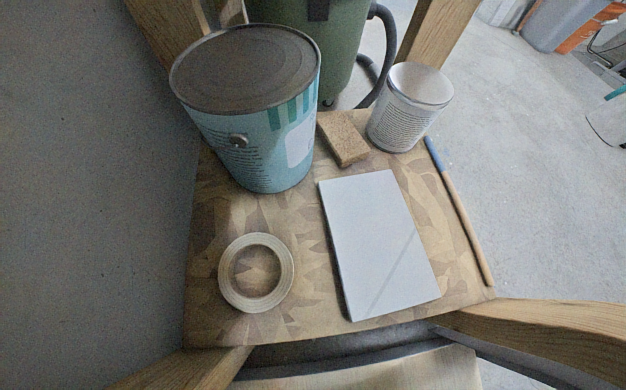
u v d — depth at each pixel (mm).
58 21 129
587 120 637
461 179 509
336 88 513
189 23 229
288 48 202
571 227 441
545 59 839
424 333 360
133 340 194
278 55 196
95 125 182
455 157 539
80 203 161
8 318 89
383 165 356
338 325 251
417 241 280
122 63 219
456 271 276
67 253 141
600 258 398
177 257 311
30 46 110
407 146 345
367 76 691
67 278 137
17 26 101
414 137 320
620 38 946
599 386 115
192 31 239
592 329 102
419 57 312
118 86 214
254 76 181
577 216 454
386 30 452
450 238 298
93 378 134
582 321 115
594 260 397
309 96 189
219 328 249
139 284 222
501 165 529
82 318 142
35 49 114
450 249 290
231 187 339
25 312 98
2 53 94
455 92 663
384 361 276
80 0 147
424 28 265
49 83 129
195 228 308
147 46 268
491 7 898
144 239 243
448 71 719
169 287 279
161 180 293
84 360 132
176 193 331
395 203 305
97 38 177
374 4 408
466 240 296
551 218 455
